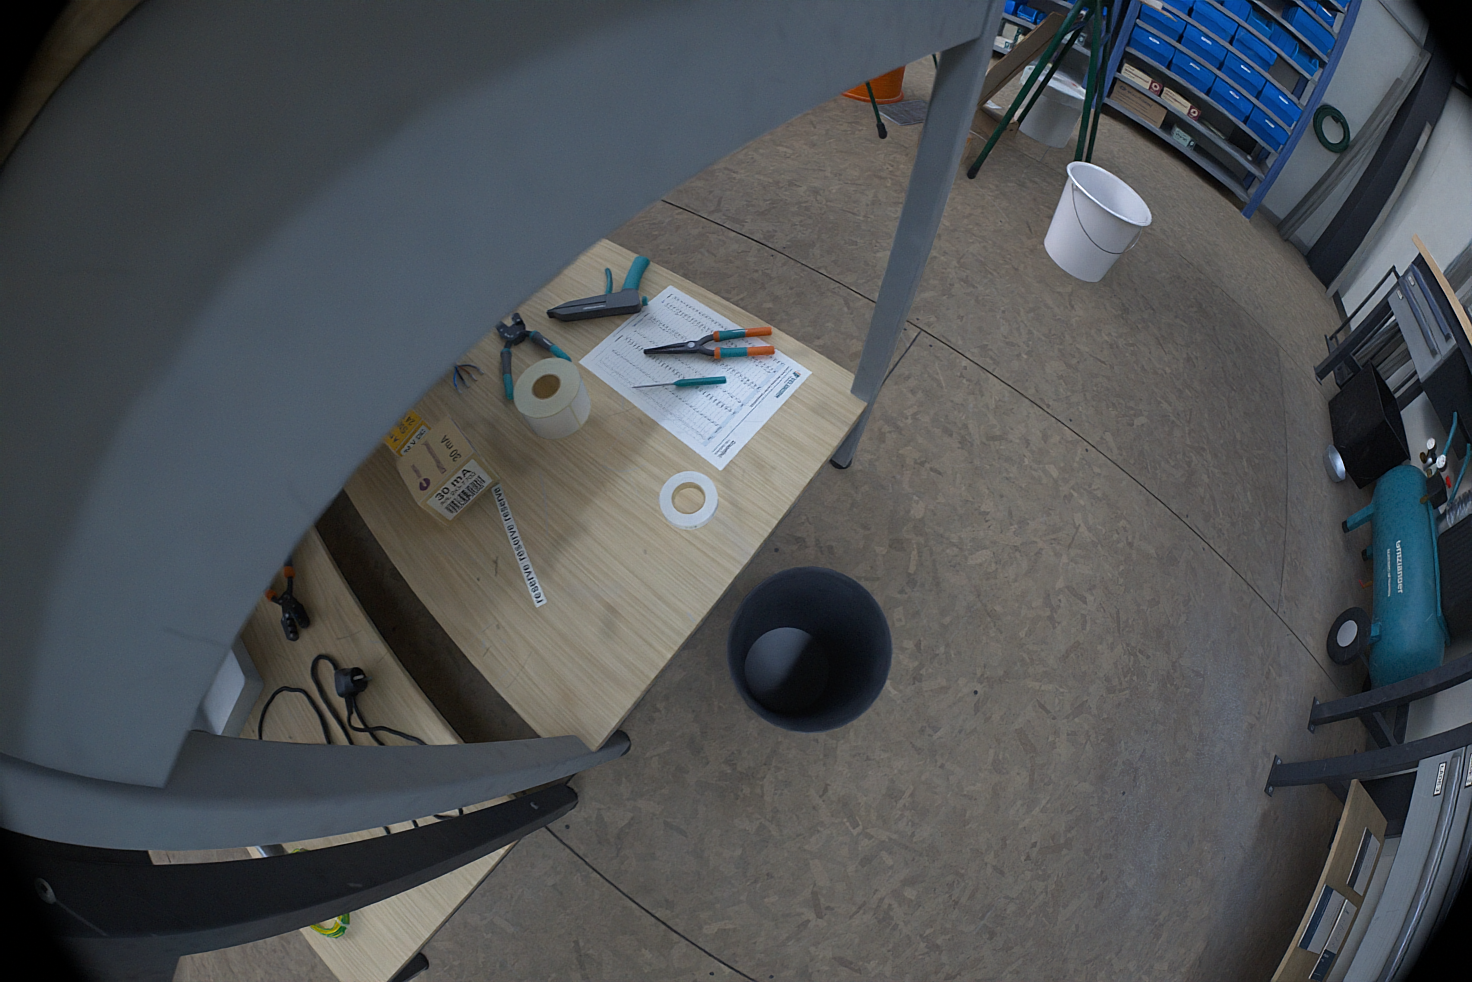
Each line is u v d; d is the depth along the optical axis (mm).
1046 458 933
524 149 93
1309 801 522
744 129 150
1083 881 582
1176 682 723
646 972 555
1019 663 766
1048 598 812
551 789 629
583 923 590
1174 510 879
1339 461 907
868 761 711
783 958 569
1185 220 1427
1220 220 1496
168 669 62
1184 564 826
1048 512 883
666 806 684
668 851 652
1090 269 1128
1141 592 807
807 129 1463
